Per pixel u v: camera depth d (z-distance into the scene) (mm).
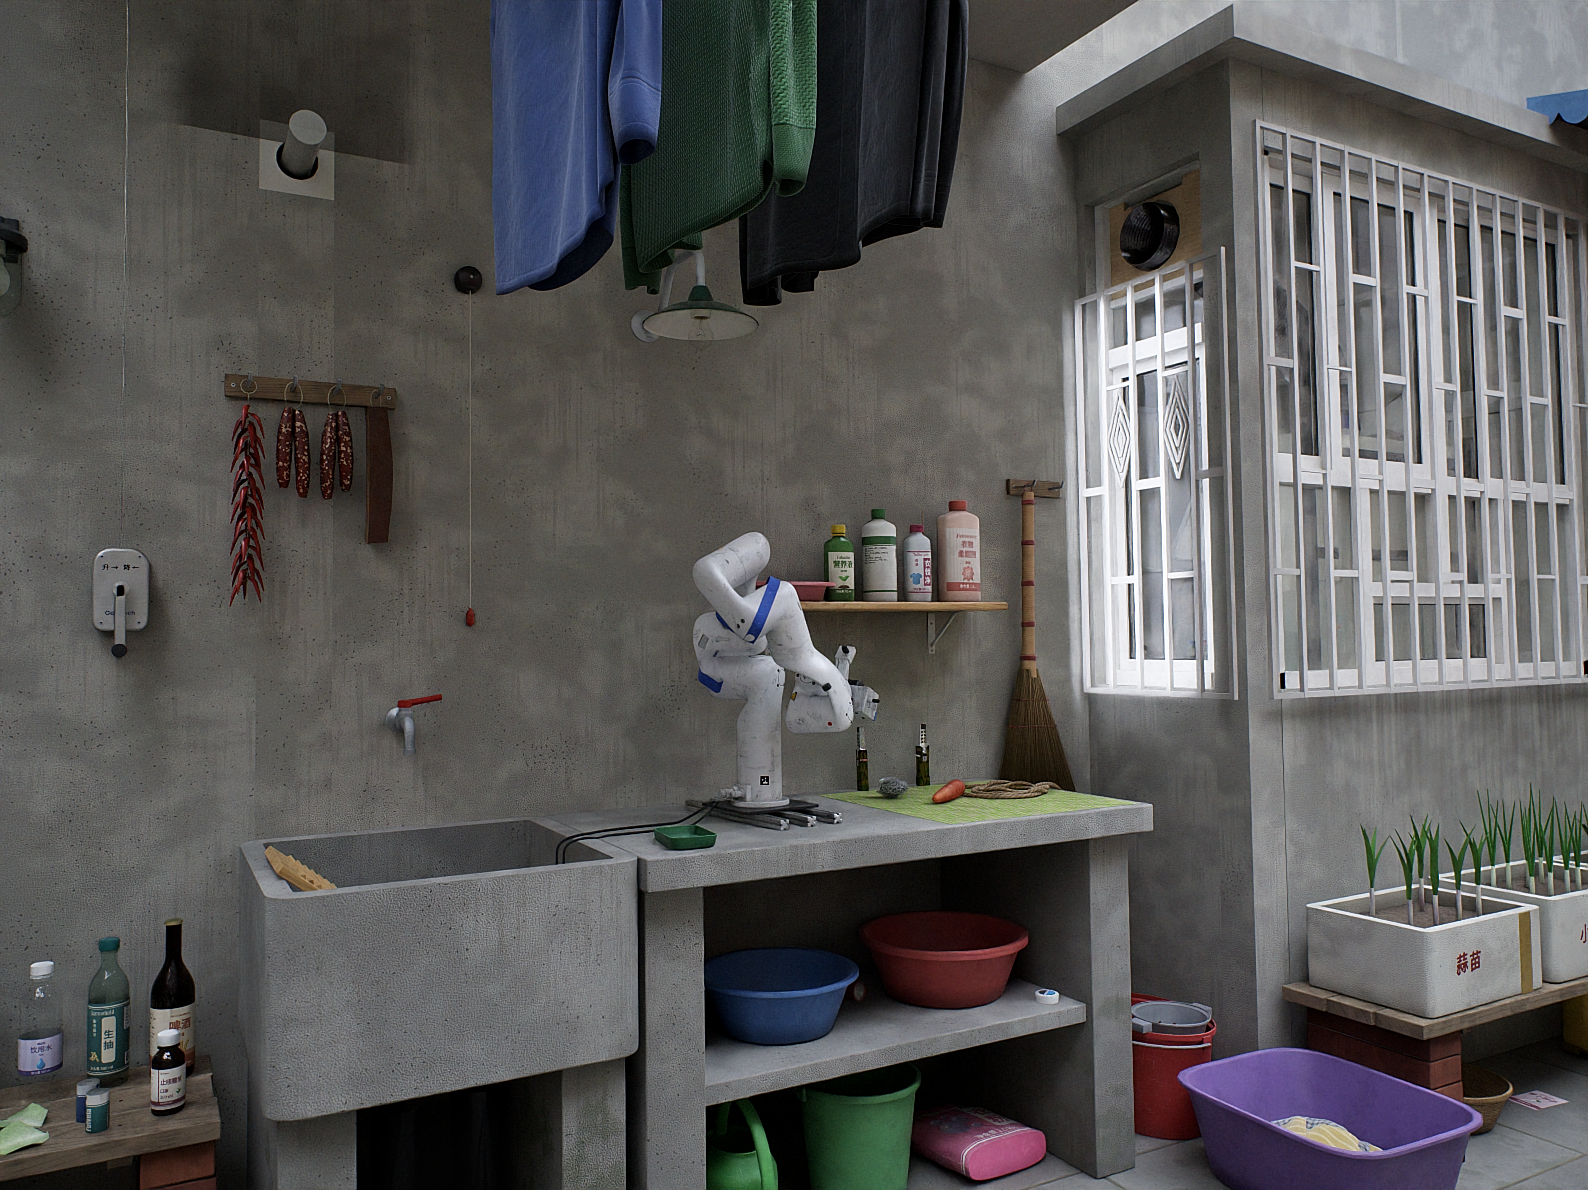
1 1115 1926
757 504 2827
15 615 2096
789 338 2890
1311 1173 2271
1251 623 2847
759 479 2833
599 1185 1999
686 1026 2089
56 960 2103
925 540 2927
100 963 2135
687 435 2746
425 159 2482
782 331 2882
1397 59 4131
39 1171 1779
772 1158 2294
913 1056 2341
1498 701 3323
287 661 2309
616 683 2635
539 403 2578
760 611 2233
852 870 2909
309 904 1753
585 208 1252
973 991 2525
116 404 2187
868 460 2986
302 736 2316
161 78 2247
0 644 2083
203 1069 2123
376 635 2391
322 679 2338
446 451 2476
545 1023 1917
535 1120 2104
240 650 2269
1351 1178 2217
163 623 2208
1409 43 4170
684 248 1529
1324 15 3947
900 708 2999
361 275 2409
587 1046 1949
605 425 2649
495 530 2518
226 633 2259
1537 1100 2916
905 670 3012
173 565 2220
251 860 2050
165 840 2193
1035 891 2712
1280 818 2866
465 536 2487
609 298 2668
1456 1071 2589
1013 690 3179
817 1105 2407
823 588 2739
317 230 2371
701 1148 2092
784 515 2861
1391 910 2917
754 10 1277
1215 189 2931
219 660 2251
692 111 1442
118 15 2217
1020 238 3262
